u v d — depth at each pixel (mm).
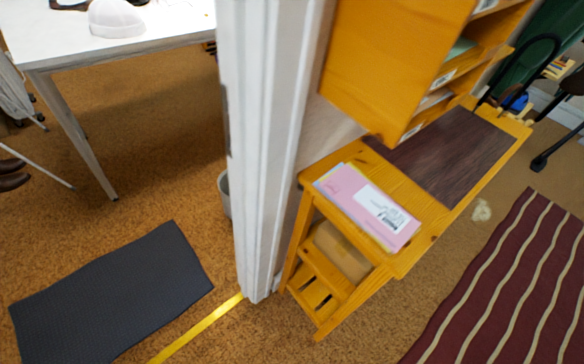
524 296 1442
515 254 1602
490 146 827
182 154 1759
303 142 587
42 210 1399
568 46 1230
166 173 1648
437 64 319
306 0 333
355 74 414
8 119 1754
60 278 1211
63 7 1118
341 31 399
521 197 1911
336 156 713
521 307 1402
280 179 597
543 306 1421
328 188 628
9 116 1771
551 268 1574
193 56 2527
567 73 2458
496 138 858
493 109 970
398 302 1340
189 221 1468
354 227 583
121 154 1694
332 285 829
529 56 1238
